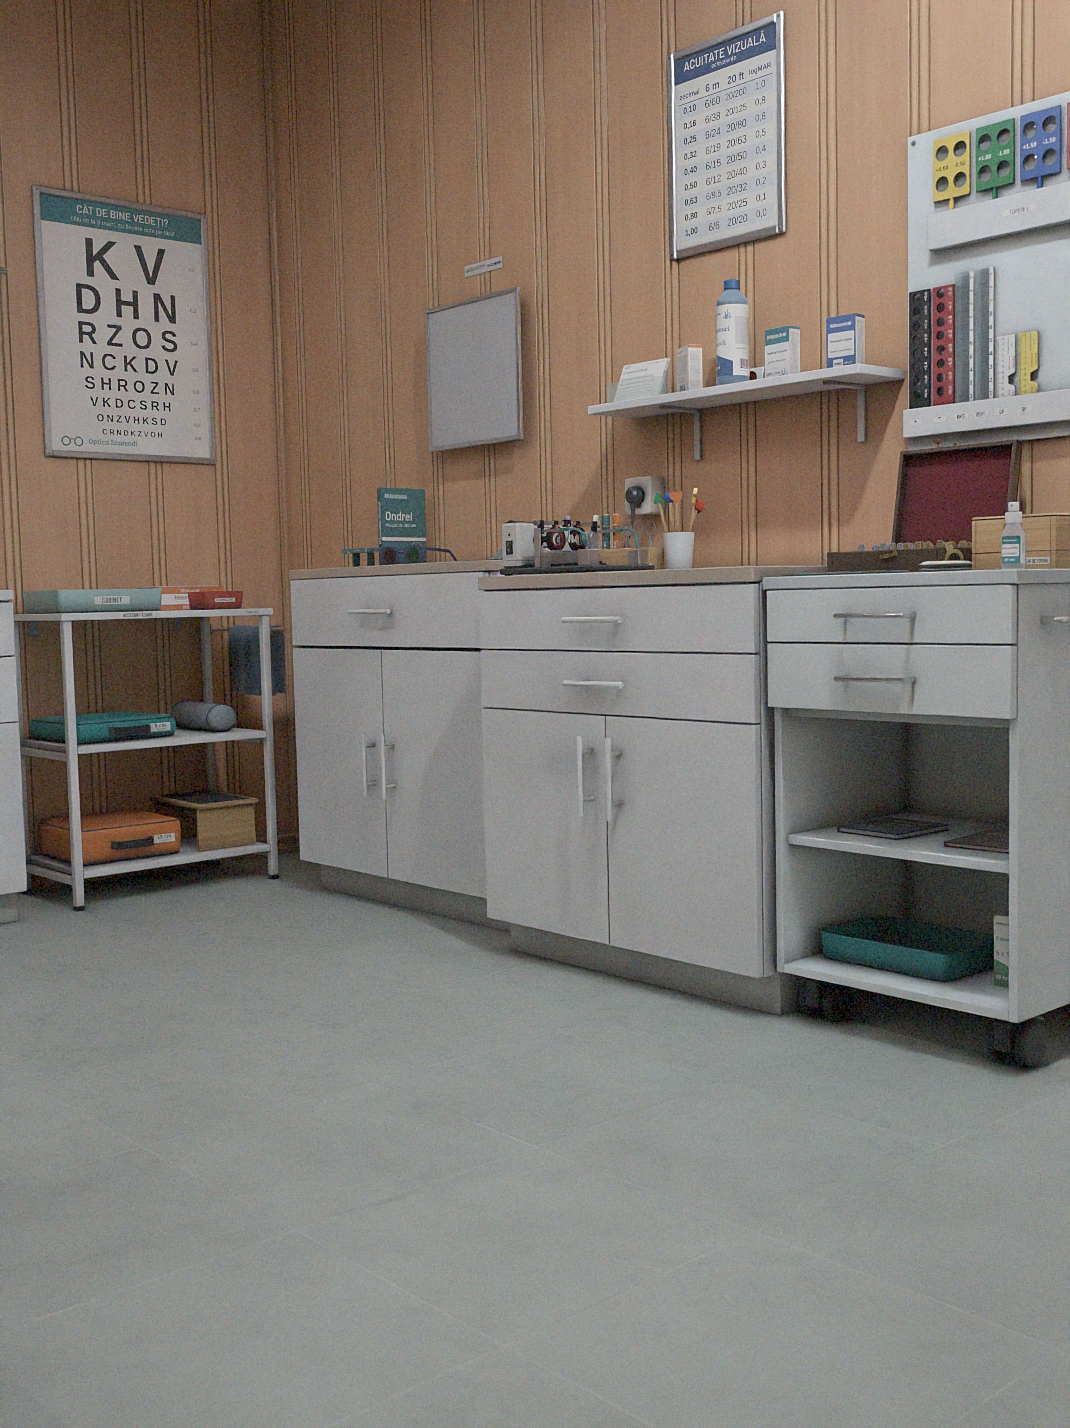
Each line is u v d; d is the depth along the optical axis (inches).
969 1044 100.05
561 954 125.10
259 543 179.34
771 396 123.44
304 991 117.54
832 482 120.77
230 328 175.44
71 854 150.40
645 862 113.35
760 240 124.51
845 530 120.16
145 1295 66.30
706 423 130.32
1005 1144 81.96
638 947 114.55
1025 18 105.60
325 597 151.07
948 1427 54.45
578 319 141.28
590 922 118.39
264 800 181.41
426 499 160.56
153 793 171.56
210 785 174.35
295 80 173.60
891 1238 70.41
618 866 115.57
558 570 121.37
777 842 105.37
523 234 146.17
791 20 120.61
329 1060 99.70
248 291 176.81
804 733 106.15
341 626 149.31
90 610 152.70
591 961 122.40
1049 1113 86.62
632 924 114.87
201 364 172.89
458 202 153.15
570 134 140.34
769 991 108.42
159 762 171.89
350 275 168.02
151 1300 65.81
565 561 125.14
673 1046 101.08
